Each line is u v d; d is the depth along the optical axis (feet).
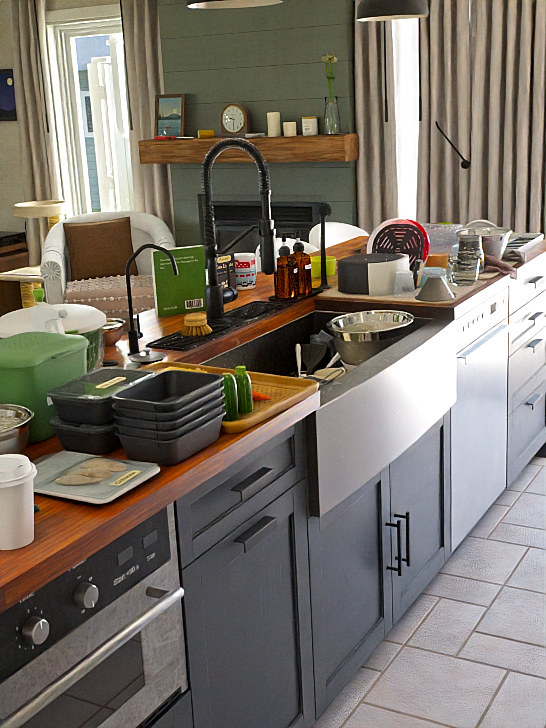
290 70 18.321
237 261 10.981
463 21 16.746
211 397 6.148
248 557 6.766
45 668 5.004
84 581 5.212
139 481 5.562
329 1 17.630
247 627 6.838
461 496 10.634
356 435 7.808
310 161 17.957
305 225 18.910
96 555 5.281
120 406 5.931
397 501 9.019
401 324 9.842
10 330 7.413
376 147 18.074
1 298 22.433
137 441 5.918
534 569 10.851
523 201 16.879
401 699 8.687
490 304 10.949
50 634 5.014
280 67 18.403
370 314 10.026
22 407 6.233
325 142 17.674
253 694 6.996
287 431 7.049
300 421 7.209
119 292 18.474
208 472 6.024
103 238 19.656
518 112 16.601
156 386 6.332
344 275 10.432
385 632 9.034
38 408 6.371
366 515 8.489
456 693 8.733
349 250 13.364
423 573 9.793
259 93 18.744
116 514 5.279
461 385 10.319
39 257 22.790
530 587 10.474
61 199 22.238
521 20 16.309
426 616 10.021
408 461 9.249
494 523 12.018
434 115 17.378
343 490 7.711
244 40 18.621
